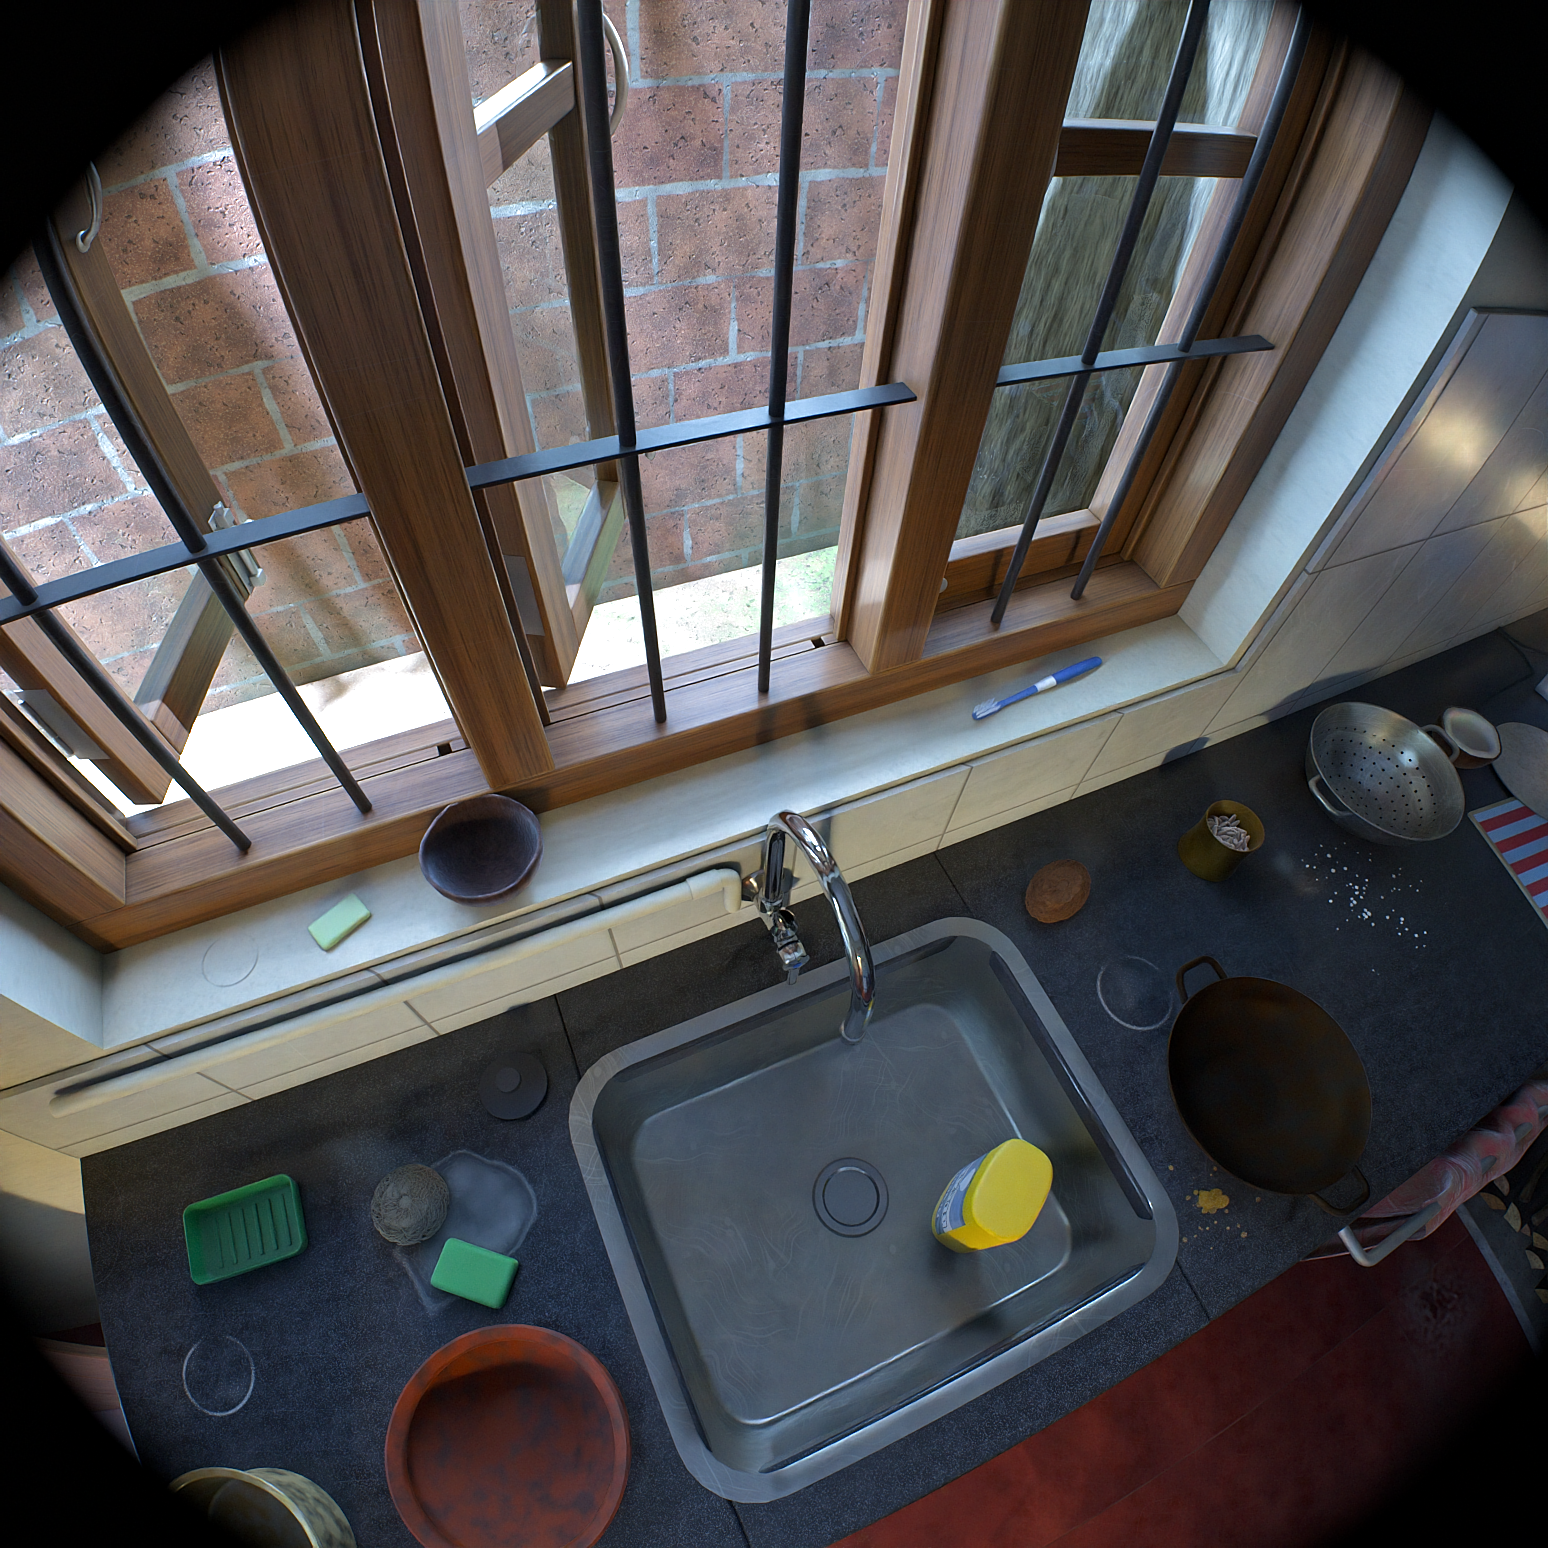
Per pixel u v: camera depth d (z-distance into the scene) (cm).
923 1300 88.6
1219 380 74.9
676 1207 92.8
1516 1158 83.4
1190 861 99.3
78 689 57.4
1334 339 68.2
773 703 79.0
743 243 159.6
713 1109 99.4
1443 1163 82.7
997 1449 65.5
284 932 68.9
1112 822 103.5
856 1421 67.6
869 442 65.0
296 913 70.0
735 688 79.7
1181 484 83.9
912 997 105.6
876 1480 63.8
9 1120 62.0
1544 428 78.1
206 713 194.2
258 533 46.2
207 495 74.4
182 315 125.9
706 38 125.8
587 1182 76.5
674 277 159.9
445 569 51.7
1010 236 48.6
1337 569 83.8
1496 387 67.2
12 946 54.0
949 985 103.4
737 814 78.6
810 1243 91.5
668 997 87.4
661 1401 66.4
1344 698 118.9
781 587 229.8
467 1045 83.1
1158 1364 139.3
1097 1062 86.0
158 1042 63.5
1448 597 107.0
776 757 82.7
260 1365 64.8
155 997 64.6
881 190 161.2
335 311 36.9
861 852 90.7
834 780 81.6
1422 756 104.8
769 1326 86.3
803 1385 83.2
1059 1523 124.1
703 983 88.5
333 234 34.1
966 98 42.1
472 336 49.1
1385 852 103.4
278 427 149.6
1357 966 93.8
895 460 63.7
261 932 68.8
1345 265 61.1
